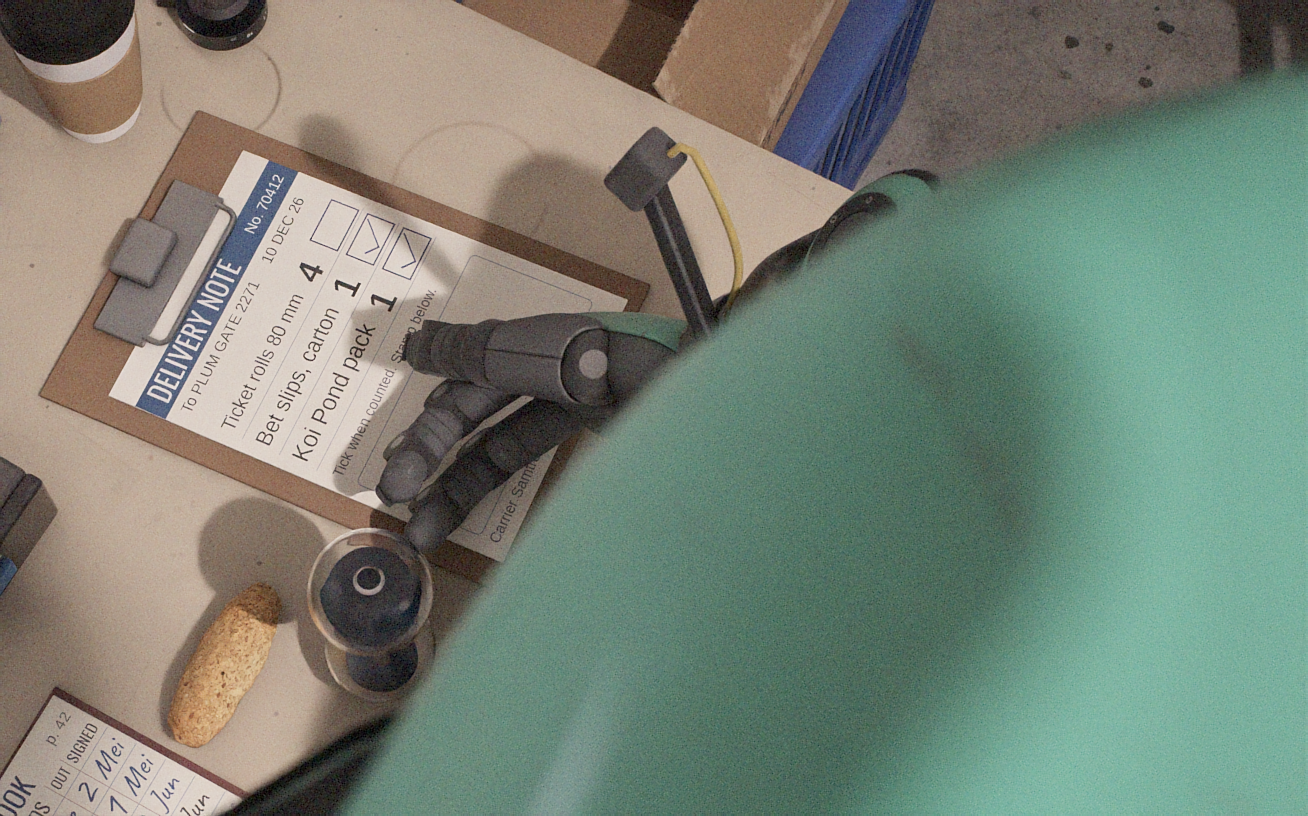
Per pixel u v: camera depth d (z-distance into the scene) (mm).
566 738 91
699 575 93
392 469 943
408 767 97
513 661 96
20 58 1004
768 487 93
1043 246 96
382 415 1009
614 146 1052
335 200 1050
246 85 1081
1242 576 89
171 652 982
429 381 1013
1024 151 103
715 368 101
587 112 1060
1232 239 94
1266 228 95
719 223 1033
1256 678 87
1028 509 91
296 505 999
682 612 92
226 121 1072
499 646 98
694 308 791
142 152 1073
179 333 1032
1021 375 93
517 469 971
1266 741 86
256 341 1027
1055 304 94
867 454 93
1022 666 88
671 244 773
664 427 99
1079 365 93
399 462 945
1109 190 97
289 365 1021
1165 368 92
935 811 87
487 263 1031
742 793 88
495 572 105
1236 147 98
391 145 1063
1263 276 93
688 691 90
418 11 1088
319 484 1000
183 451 1012
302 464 1003
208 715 949
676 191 1041
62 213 1065
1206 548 89
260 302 1034
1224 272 94
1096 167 99
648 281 1026
